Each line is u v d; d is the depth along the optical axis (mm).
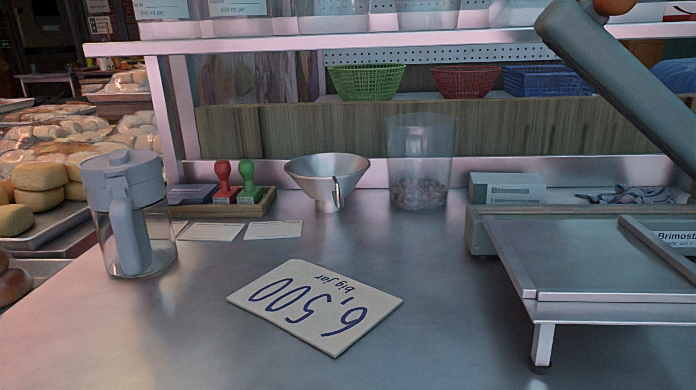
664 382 363
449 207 734
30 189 1143
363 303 475
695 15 590
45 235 990
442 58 1822
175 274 557
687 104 808
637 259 437
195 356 412
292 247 616
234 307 485
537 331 368
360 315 455
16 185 1142
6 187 1165
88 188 503
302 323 445
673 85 1240
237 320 462
